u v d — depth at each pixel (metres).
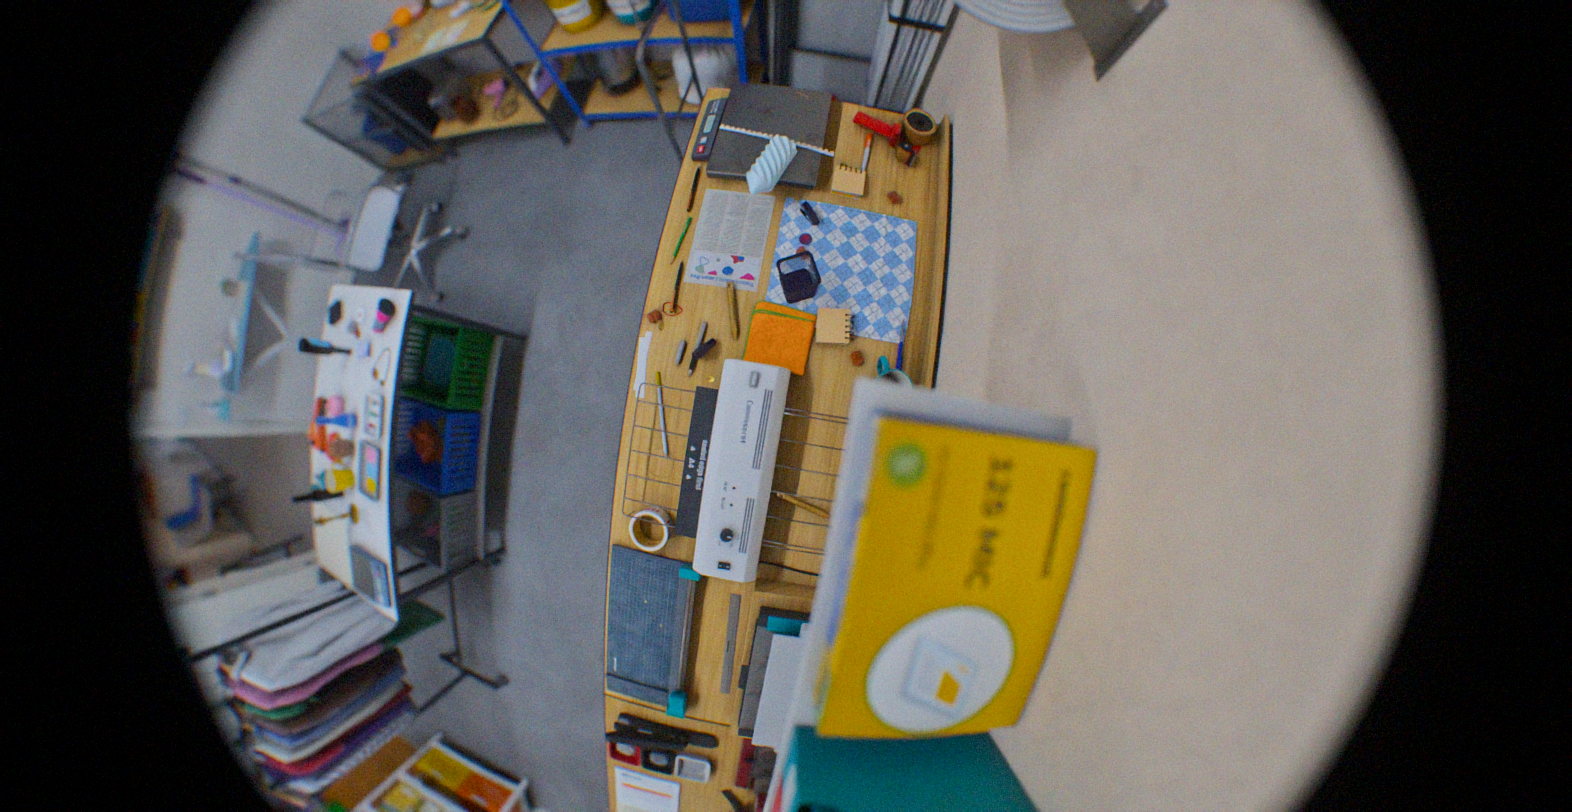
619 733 0.772
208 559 1.180
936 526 0.314
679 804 0.833
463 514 1.431
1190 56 0.170
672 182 1.778
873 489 0.315
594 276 1.762
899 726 0.306
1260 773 0.067
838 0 1.131
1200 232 0.204
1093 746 0.202
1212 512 0.178
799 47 1.400
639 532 0.855
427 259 1.774
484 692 1.676
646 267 1.762
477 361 1.456
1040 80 0.442
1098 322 0.347
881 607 0.311
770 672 0.699
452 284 1.767
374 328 0.906
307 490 1.721
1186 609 0.175
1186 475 0.210
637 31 1.174
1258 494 0.142
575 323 1.754
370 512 0.927
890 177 0.897
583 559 1.713
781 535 0.867
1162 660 0.178
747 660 0.783
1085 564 0.304
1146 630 0.205
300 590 1.311
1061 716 0.255
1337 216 0.085
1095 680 0.236
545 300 1.759
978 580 0.312
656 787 0.828
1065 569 0.311
